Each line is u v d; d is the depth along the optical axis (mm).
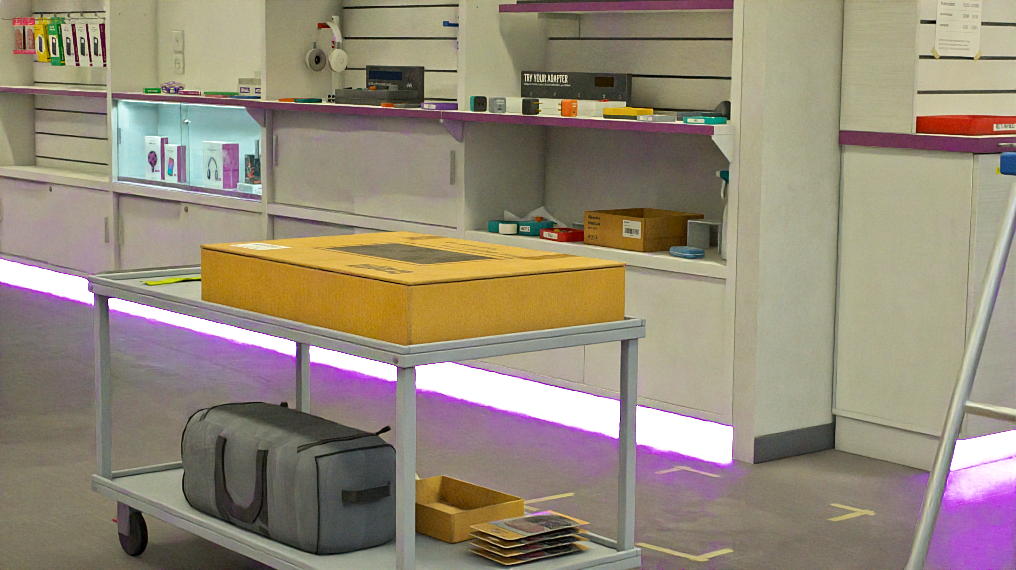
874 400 4920
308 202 6522
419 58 6458
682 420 5145
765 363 4848
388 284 3044
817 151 4891
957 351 4694
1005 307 4743
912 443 4836
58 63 8160
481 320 3105
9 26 8574
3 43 8564
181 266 4080
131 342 6747
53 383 5907
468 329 3089
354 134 6262
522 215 5924
